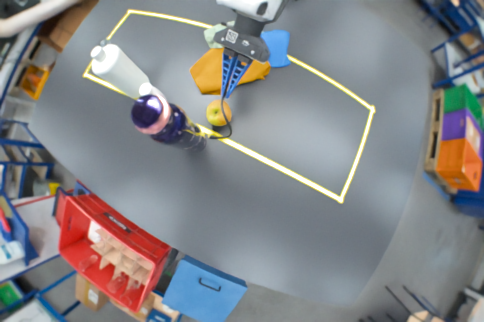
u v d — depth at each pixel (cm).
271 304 121.7
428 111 128.3
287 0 18.4
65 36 80.8
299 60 46.3
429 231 122.8
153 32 47.0
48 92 46.6
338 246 44.1
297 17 47.1
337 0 47.7
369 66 46.4
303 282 43.7
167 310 98.3
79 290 74.5
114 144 45.5
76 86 46.5
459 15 89.2
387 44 46.9
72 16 75.6
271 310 121.4
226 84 34.7
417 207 124.2
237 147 45.3
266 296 122.2
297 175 45.0
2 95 48.2
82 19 85.5
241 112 45.7
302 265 44.0
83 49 47.2
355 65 46.3
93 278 57.9
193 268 69.2
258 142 45.4
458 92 92.5
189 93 46.0
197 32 46.8
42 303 40.0
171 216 44.7
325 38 46.7
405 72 46.4
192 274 69.1
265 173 45.1
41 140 45.8
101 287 56.4
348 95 45.9
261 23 22.7
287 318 120.9
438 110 128.5
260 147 45.3
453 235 121.7
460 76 87.6
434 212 123.7
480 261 116.4
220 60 44.9
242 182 45.0
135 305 58.8
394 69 46.4
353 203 44.6
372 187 44.8
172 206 44.8
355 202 44.6
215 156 45.3
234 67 30.5
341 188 44.8
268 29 46.8
